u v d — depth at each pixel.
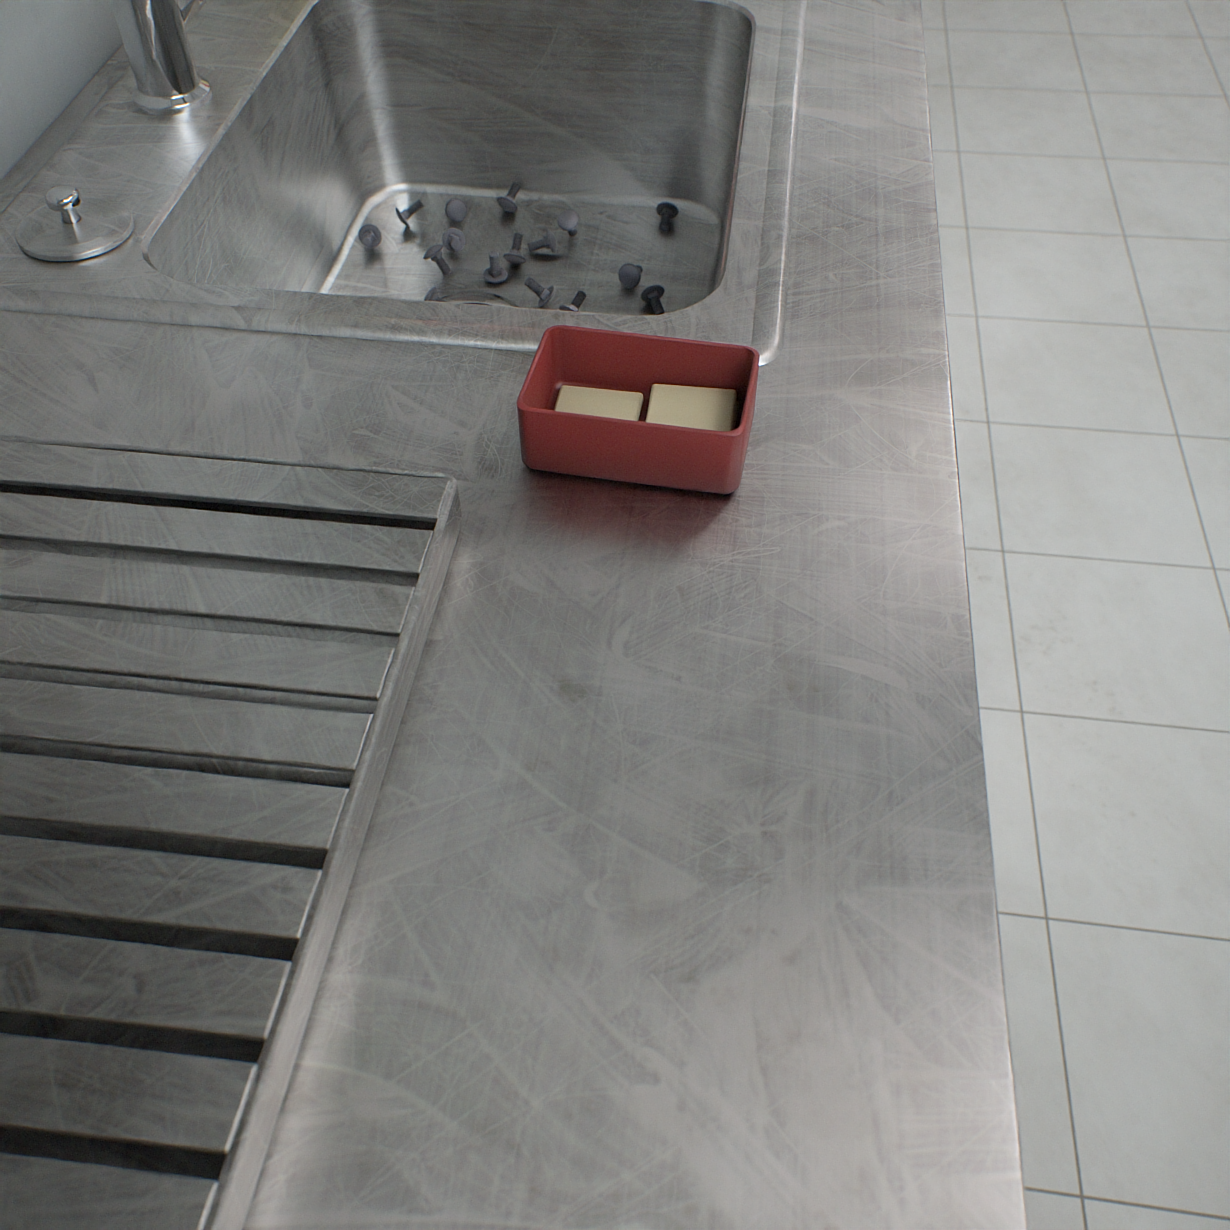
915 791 0.464
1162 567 1.746
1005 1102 0.387
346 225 1.037
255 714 0.456
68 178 0.771
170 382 0.636
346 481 0.543
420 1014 0.407
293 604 0.494
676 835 0.452
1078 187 2.446
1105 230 2.340
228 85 0.855
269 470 0.548
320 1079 0.393
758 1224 0.364
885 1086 0.390
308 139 0.952
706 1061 0.396
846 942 0.423
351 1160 0.377
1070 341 2.106
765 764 0.473
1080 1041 1.288
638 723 0.487
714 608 0.528
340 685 0.465
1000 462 1.899
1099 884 1.410
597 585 0.537
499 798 0.463
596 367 0.614
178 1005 0.381
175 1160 0.373
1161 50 2.843
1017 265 2.264
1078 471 1.884
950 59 2.831
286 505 0.534
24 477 0.546
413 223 1.056
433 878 0.441
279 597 0.496
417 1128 0.383
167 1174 0.371
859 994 0.411
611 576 0.541
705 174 1.044
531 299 0.979
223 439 0.606
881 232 0.728
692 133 1.026
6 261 0.708
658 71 0.995
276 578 0.503
